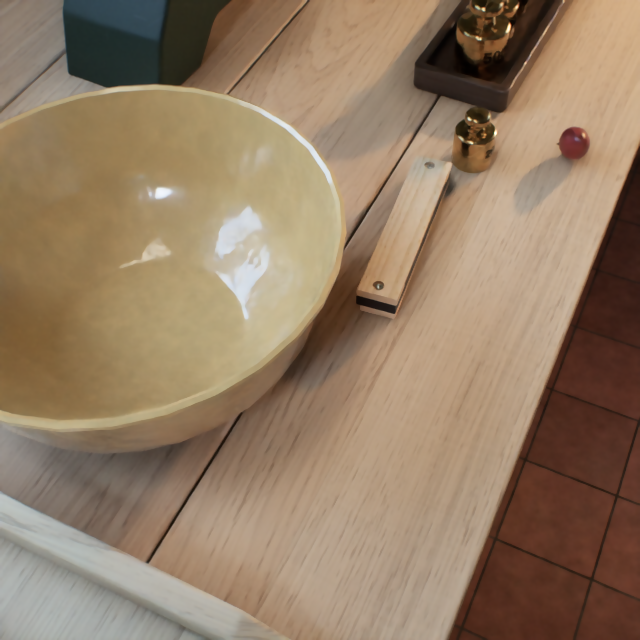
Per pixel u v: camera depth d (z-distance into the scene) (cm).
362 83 67.9
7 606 40.8
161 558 44.1
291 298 50.8
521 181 60.4
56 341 52.4
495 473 46.5
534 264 55.6
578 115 64.7
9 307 51.7
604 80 67.2
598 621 119.1
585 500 130.3
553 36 71.0
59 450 48.2
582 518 128.5
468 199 59.5
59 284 54.2
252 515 45.4
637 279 156.9
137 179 55.9
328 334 52.7
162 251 56.4
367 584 42.9
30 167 52.7
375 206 59.4
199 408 39.4
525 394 49.5
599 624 118.8
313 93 67.3
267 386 43.8
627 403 140.7
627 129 63.5
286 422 48.9
